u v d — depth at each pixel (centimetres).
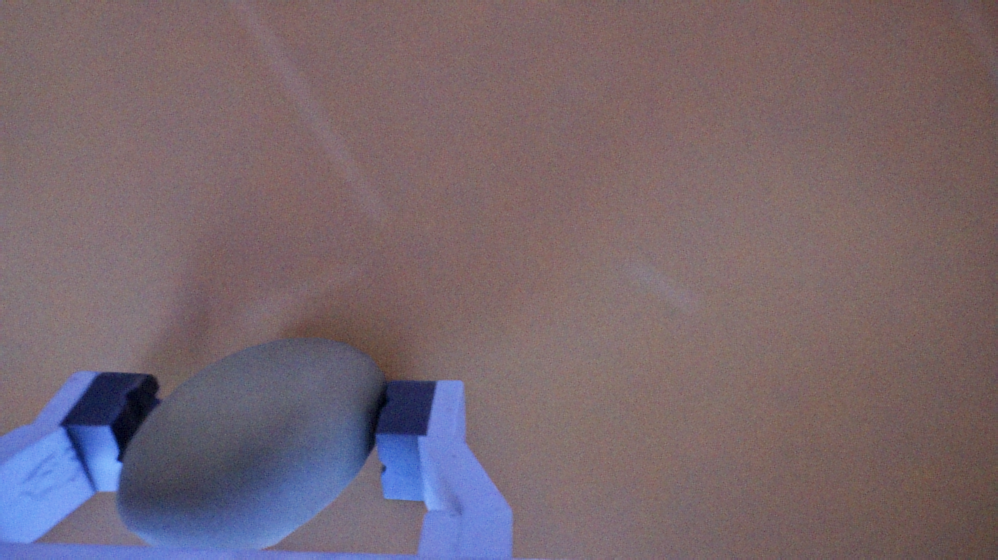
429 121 15.8
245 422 12.3
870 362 16.4
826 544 16.6
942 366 16.5
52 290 15.8
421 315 16.0
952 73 16.1
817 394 16.4
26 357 15.8
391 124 15.8
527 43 15.8
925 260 16.3
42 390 15.9
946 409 16.5
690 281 16.2
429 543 10.9
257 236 15.8
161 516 12.4
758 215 16.1
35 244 15.7
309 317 16.0
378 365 16.1
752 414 16.4
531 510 16.4
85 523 16.1
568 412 16.3
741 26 15.9
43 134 15.6
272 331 16.0
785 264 16.2
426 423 13.2
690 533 16.5
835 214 16.2
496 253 16.0
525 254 16.0
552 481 16.3
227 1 15.6
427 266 16.0
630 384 16.3
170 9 15.5
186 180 15.7
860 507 16.6
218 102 15.7
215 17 15.6
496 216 16.0
